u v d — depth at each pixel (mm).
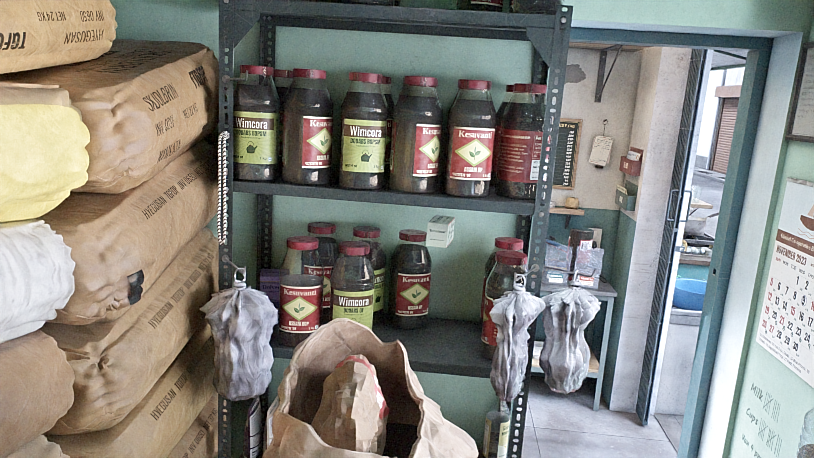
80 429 1419
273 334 1957
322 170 1776
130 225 1442
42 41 1366
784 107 1998
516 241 2024
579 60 3751
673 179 3435
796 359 1842
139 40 1921
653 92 3433
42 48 1381
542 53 1624
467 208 1725
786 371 1899
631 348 3698
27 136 1090
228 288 1829
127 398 1476
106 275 1370
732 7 1928
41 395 1182
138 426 1567
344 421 885
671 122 3417
